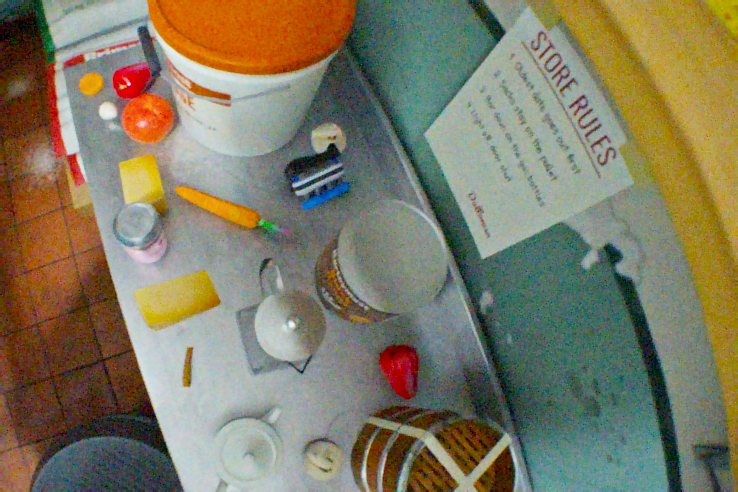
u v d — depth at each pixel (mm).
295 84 521
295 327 485
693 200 101
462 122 518
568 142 365
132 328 639
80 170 1375
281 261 678
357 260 532
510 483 453
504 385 613
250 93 519
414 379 613
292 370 647
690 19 116
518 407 589
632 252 331
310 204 682
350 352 660
